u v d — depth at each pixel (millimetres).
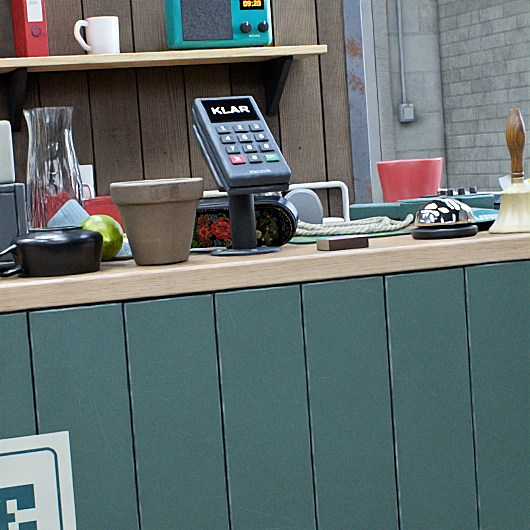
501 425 1758
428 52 7231
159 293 1600
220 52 3377
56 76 3449
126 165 3520
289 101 3655
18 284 1547
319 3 3667
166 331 1607
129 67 3503
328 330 1673
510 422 1762
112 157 3507
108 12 3484
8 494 1554
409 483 1719
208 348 1625
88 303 1577
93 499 1588
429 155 7266
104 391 1586
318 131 3687
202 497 1632
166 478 1616
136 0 3507
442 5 7175
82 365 1576
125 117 3512
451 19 7095
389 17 7148
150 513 1612
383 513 1710
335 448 1684
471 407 1747
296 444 1667
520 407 1766
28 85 3427
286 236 1815
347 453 1690
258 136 1748
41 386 1561
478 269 1736
